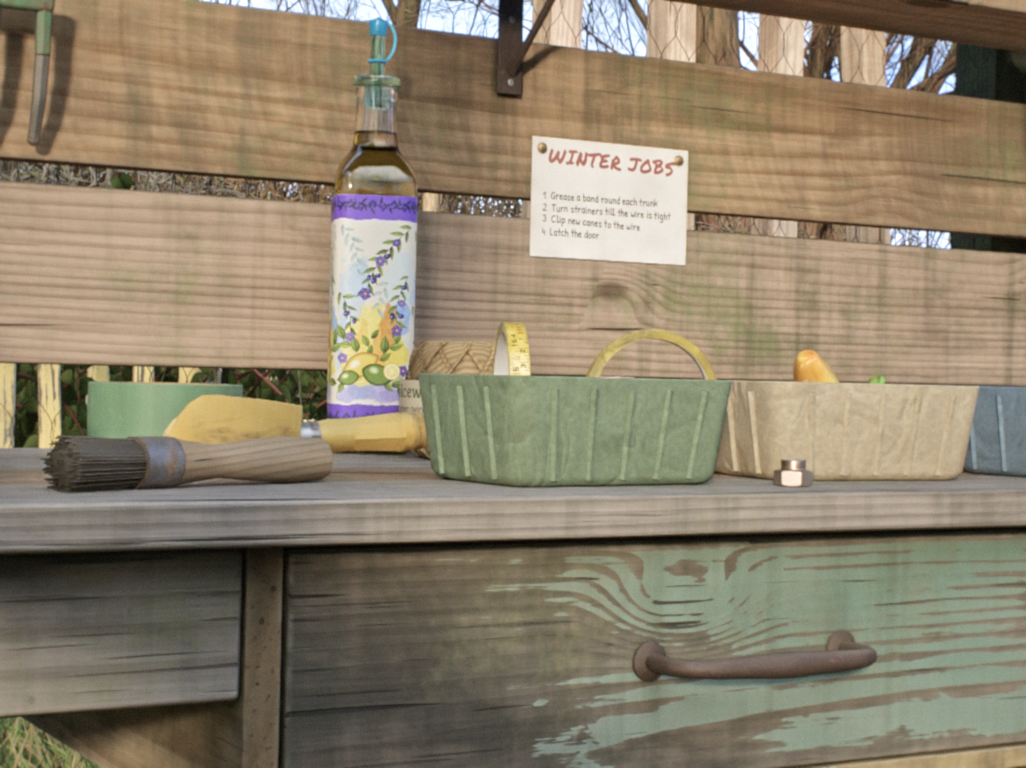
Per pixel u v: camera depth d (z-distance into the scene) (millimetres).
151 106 1335
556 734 954
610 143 1527
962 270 1722
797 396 1085
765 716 1020
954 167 1715
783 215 1618
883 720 1062
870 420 1108
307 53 1395
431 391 1023
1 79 1282
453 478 1020
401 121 1434
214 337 1361
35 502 793
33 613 820
